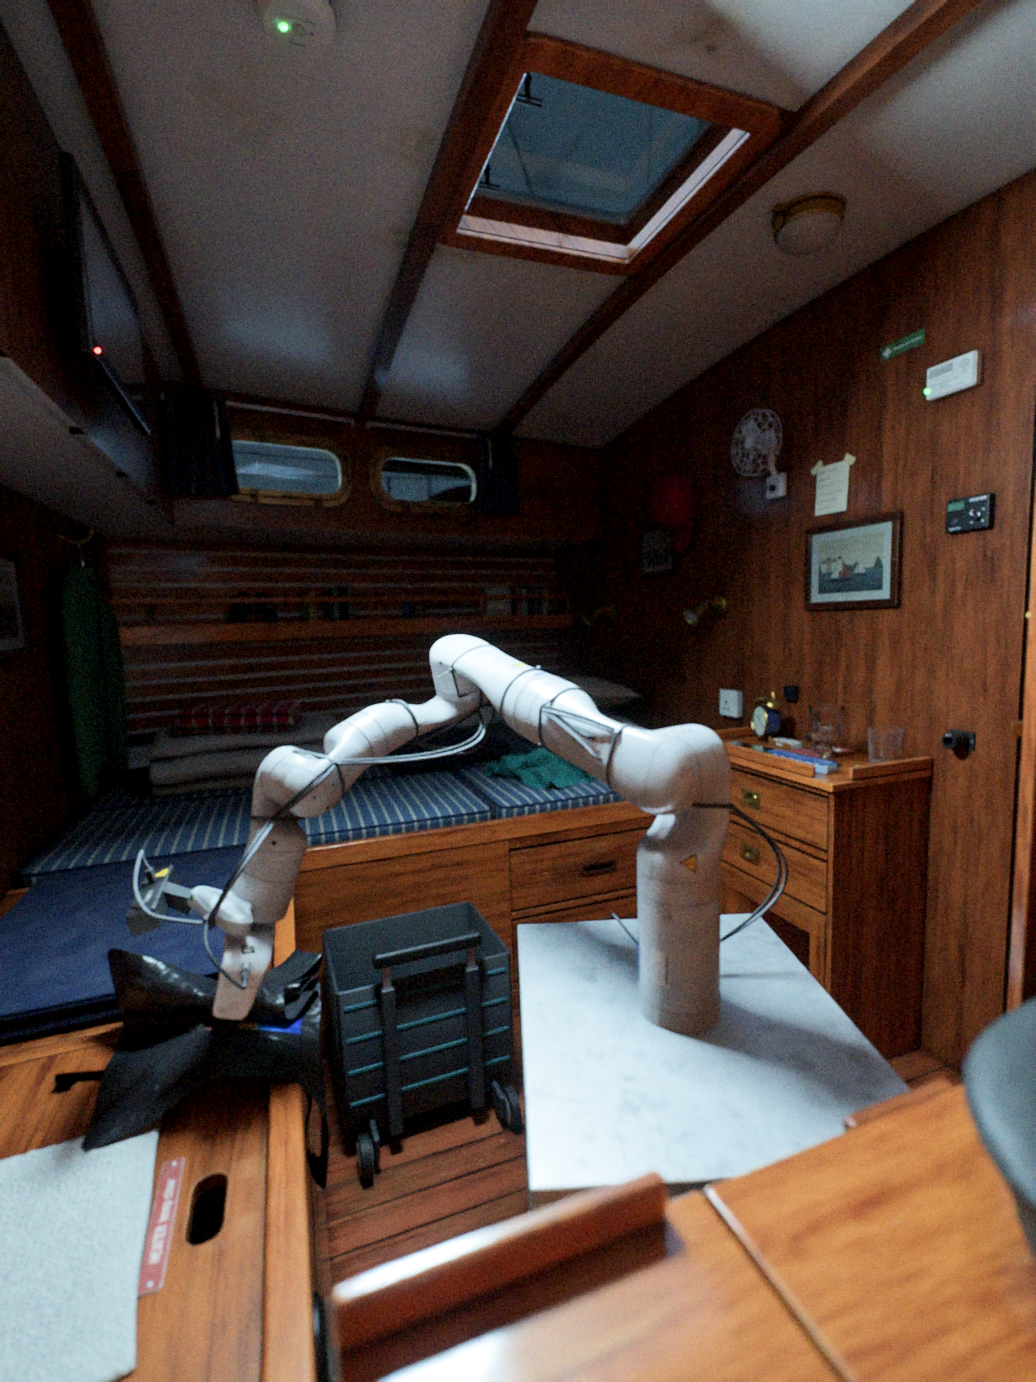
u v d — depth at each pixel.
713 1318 0.313
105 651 2.039
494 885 1.776
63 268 1.084
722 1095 0.610
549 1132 0.573
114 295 1.137
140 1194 0.629
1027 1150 0.311
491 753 2.380
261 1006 0.831
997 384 1.332
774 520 1.953
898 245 1.509
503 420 2.524
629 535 2.757
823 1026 0.706
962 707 1.450
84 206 0.977
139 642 2.365
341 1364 0.299
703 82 1.019
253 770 2.069
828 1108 0.589
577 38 0.933
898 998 1.566
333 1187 1.270
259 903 0.777
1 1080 0.806
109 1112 0.731
